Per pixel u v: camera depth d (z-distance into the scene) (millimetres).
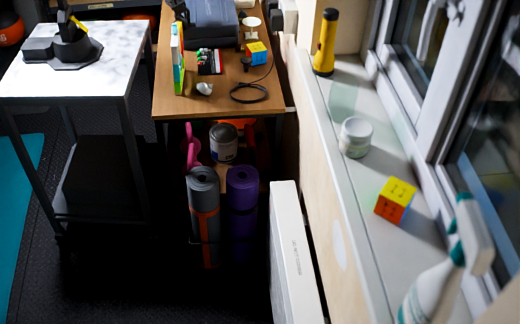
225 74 1530
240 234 1656
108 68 1518
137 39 1646
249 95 1455
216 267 1814
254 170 1525
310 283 1200
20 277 1897
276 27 1371
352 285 950
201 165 1691
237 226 1623
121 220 1899
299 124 1437
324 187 1160
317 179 1234
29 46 1522
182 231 1996
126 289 1894
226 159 1764
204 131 1903
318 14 1144
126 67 1523
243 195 1496
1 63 2715
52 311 1796
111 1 2612
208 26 1566
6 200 2186
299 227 1327
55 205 1919
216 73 1527
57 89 1436
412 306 635
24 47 1518
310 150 1301
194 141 1761
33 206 2178
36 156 2408
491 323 435
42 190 1778
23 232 2066
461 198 534
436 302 579
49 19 2627
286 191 1420
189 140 1694
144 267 1974
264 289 1920
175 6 1396
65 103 1440
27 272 1918
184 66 1558
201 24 1570
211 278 1866
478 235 494
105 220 1898
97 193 1878
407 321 652
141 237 2083
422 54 803
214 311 1842
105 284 1904
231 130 1742
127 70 1511
